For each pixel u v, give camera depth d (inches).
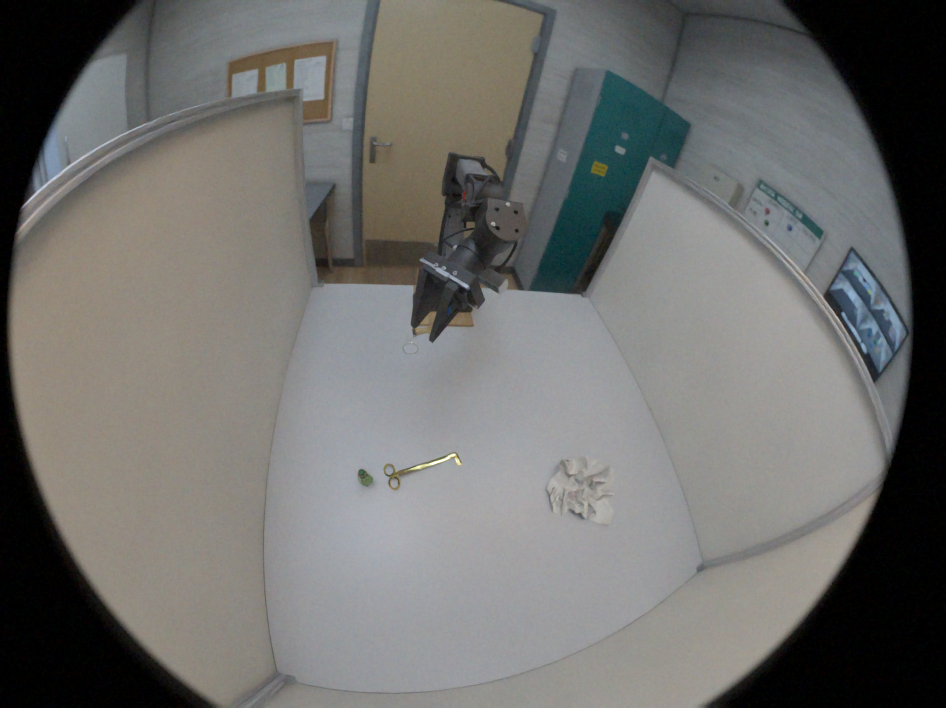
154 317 7.18
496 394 27.71
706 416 20.50
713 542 14.32
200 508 8.06
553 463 23.15
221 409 12.62
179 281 8.96
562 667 8.21
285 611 9.79
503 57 46.70
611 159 55.15
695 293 23.09
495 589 14.61
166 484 6.15
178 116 5.23
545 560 16.56
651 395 29.07
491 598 14.02
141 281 6.16
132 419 5.11
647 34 36.17
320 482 18.41
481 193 16.54
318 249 79.59
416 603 13.11
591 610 12.86
